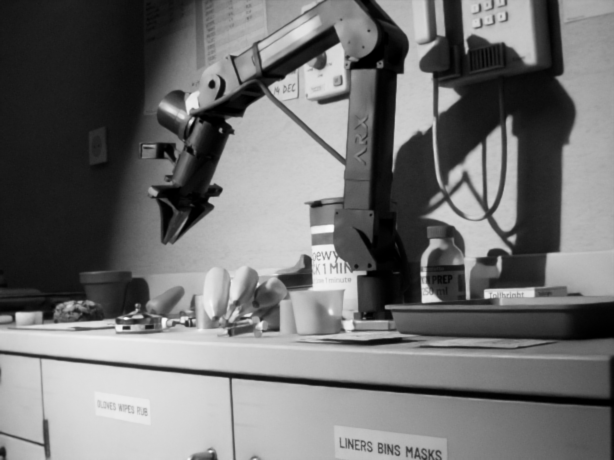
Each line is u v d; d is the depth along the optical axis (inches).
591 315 37.86
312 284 62.38
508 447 34.56
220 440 48.00
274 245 74.28
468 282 58.93
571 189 54.11
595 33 52.57
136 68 89.49
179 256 84.18
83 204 97.53
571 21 53.76
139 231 89.20
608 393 30.84
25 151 108.32
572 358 31.94
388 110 52.82
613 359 30.86
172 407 51.26
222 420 47.83
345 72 66.47
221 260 79.49
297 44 54.69
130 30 90.36
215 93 57.28
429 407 37.48
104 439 57.07
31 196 107.09
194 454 47.79
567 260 53.44
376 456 39.68
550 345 36.08
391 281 52.00
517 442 34.25
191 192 59.96
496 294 52.15
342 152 68.44
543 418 33.39
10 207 111.63
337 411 41.47
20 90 109.48
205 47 80.88
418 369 37.25
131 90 90.17
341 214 52.90
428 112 62.26
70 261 99.88
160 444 52.27
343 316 58.09
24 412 65.85
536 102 55.82
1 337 67.38
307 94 69.29
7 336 66.54
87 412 58.62
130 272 85.54
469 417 35.95
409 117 63.53
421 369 37.13
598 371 31.12
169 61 85.09
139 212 89.17
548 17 54.96
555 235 55.00
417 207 63.13
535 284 55.14
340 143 68.58
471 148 59.63
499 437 34.87
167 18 85.38
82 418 59.15
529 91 56.18
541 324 38.95
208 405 48.72
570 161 54.12
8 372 67.77
